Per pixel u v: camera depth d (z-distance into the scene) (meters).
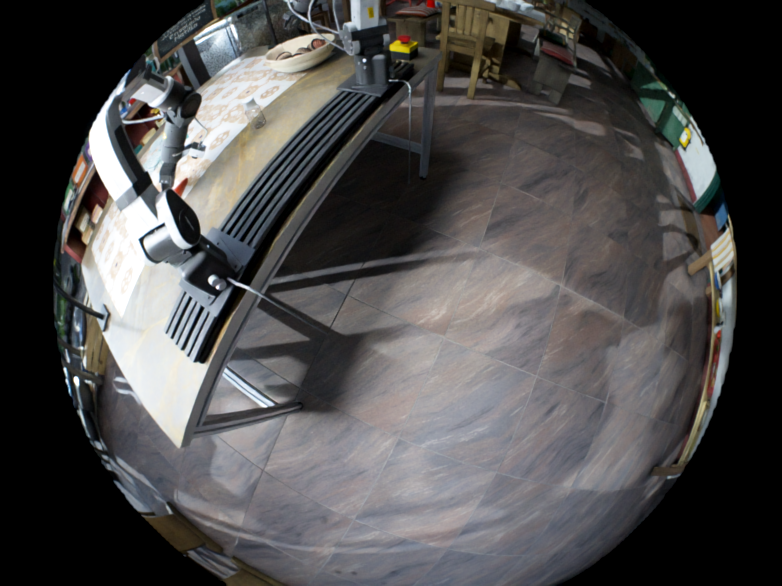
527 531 0.769
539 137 1.475
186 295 0.391
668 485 0.477
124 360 0.379
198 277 0.324
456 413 0.994
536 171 1.371
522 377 1.026
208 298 0.378
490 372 1.041
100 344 0.988
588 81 1.904
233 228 0.439
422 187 1.336
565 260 1.190
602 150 1.468
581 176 1.368
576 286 1.143
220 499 0.842
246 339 1.111
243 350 1.095
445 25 1.095
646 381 0.954
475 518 0.829
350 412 1.008
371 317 1.131
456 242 1.230
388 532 0.824
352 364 1.071
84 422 0.509
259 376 1.058
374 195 1.328
